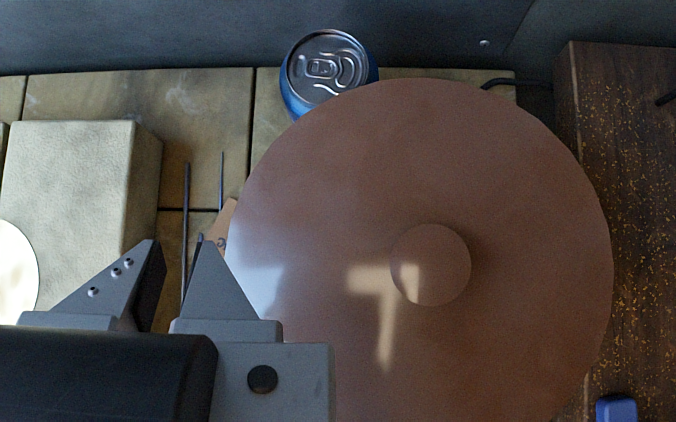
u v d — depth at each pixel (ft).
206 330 0.420
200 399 0.291
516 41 1.367
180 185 1.449
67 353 0.270
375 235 0.777
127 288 0.473
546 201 0.792
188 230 1.426
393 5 1.207
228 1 1.201
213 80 1.496
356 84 1.066
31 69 1.586
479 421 0.747
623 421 1.051
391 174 0.797
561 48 1.388
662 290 1.150
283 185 0.819
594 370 1.129
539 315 0.759
